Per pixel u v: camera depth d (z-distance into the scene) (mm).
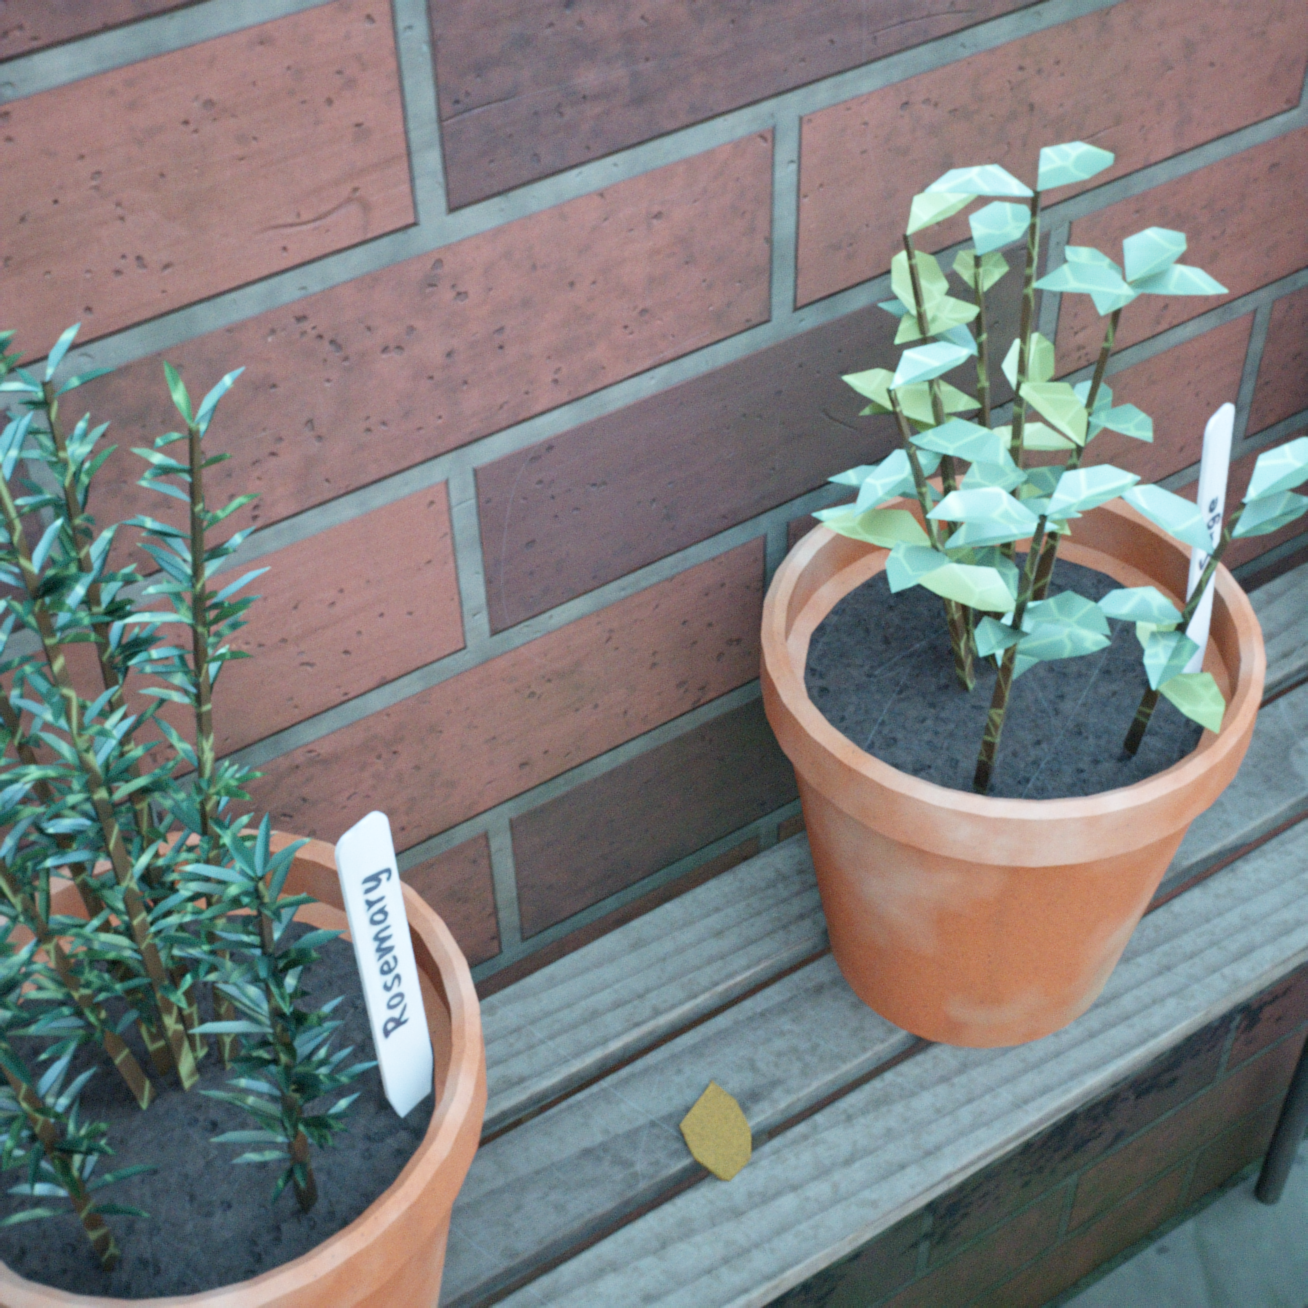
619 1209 653
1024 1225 1189
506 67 519
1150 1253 1315
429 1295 564
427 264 542
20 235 470
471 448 589
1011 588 602
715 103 565
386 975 501
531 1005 704
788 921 728
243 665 588
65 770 452
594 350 594
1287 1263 1307
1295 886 735
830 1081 683
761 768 765
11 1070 404
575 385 598
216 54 472
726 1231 641
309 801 637
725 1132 665
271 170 498
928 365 545
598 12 525
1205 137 696
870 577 675
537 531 624
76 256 482
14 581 421
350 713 624
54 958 487
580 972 714
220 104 480
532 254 560
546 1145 664
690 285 600
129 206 482
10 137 455
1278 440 839
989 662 640
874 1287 1117
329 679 611
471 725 659
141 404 516
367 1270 487
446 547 606
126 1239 503
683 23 543
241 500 443
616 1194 651
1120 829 580
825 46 576
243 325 520
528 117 532
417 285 544
